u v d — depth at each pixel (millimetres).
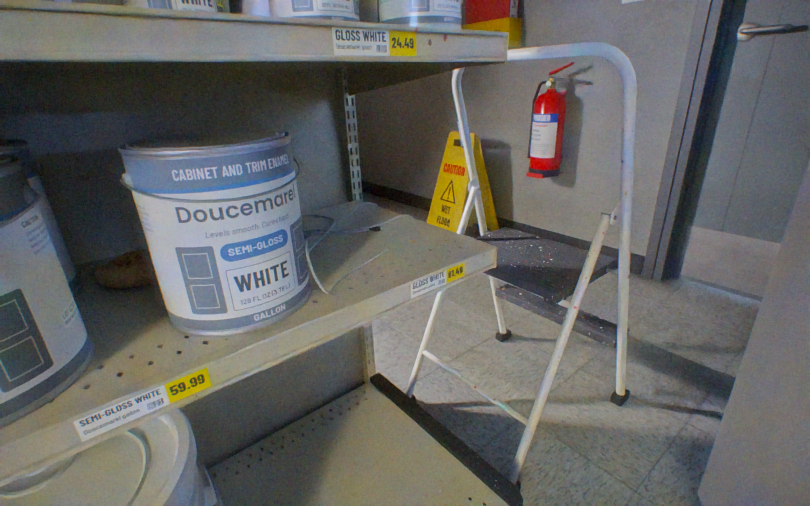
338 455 899
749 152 1549
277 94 780
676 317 1576
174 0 441
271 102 777
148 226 405
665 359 1347
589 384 1251
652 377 1269
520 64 2104
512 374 1305
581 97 1908
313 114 836
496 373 1312
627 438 1060
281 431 967
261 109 769
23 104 567
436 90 2607
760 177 1543
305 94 814
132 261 588
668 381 1251
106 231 668
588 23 1798
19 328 326
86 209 643
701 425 1090
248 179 394
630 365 1325
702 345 1409
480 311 1668
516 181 2316
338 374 1075
